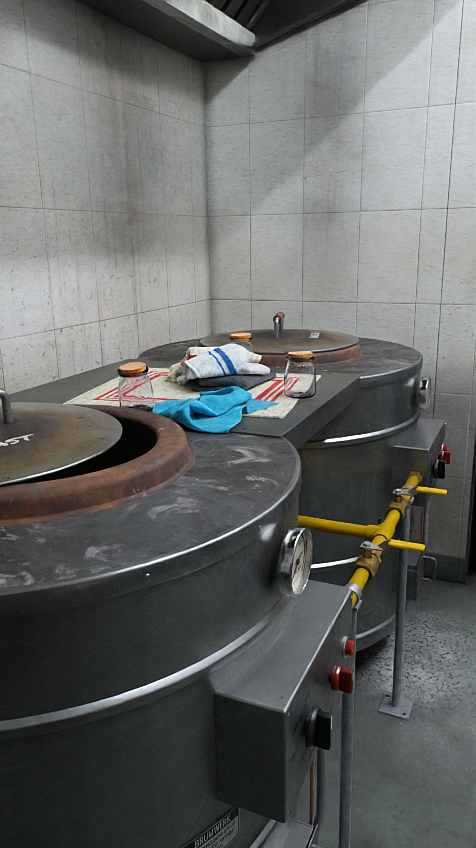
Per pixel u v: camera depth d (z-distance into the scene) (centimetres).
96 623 70.7
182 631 76.7
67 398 144.6
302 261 238.8
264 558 86.3
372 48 212.7
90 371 173.7
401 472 176.9
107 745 74.9
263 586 87.1
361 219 226.9
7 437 99.4
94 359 193.5
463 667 198.5
